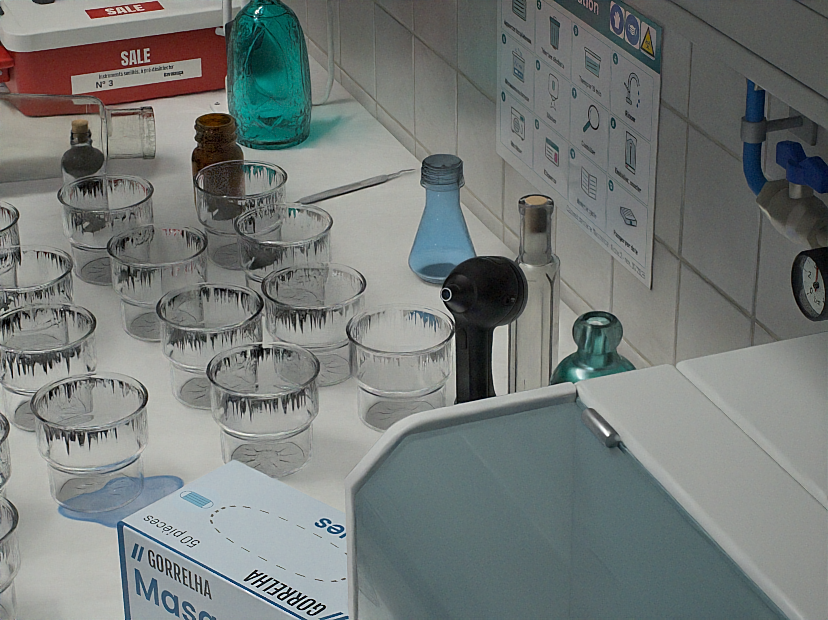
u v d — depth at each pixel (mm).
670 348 1591
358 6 2139
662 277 1583
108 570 1411
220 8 2169
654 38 1522
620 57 1580
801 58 1240
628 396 1068
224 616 1256
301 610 1214
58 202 1961
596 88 1630
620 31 1573
